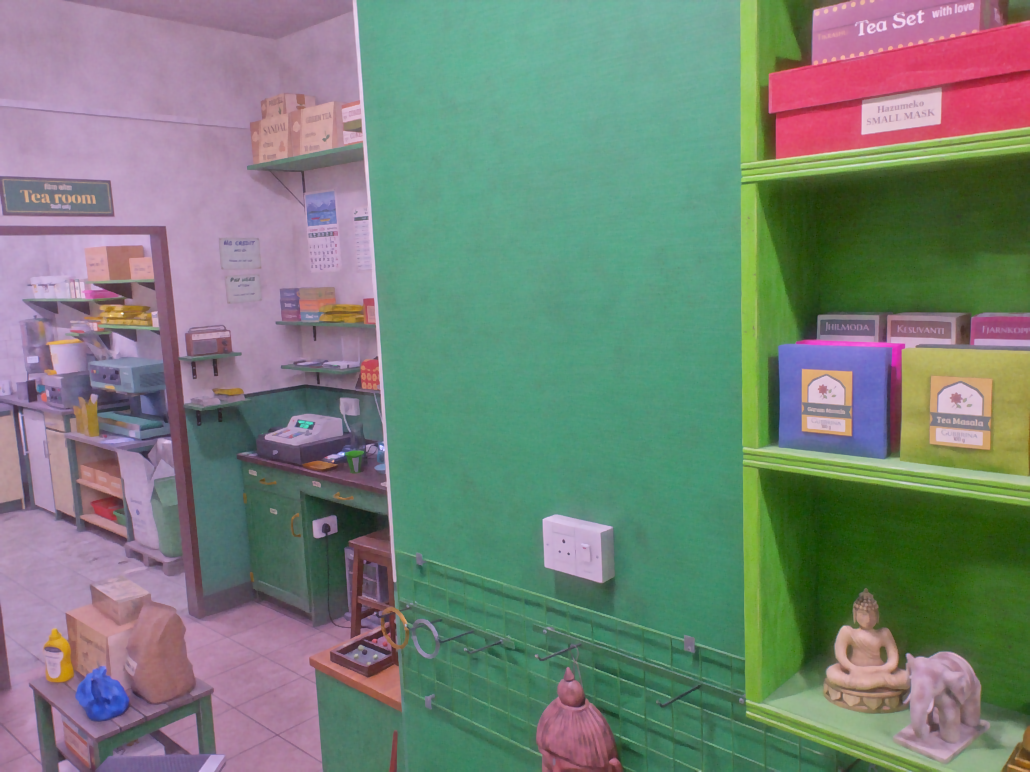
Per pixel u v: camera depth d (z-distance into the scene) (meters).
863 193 1.060
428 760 1.843
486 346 1.554
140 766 2.577
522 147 1.432
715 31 1.171
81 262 7.027
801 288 1.073
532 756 1.617
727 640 1.288
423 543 1.756
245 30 4.568
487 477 1.599
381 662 2.129
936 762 0.930
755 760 1.284
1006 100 0.803
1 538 6.289
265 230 4.790
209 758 2.597
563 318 1.421
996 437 0.857
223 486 4.703
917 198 1.019
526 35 1.395
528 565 1.556
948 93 0.835
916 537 1.073
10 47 3.835
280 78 4.791
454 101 1.526
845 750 0.987
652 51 1.241
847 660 1.049
